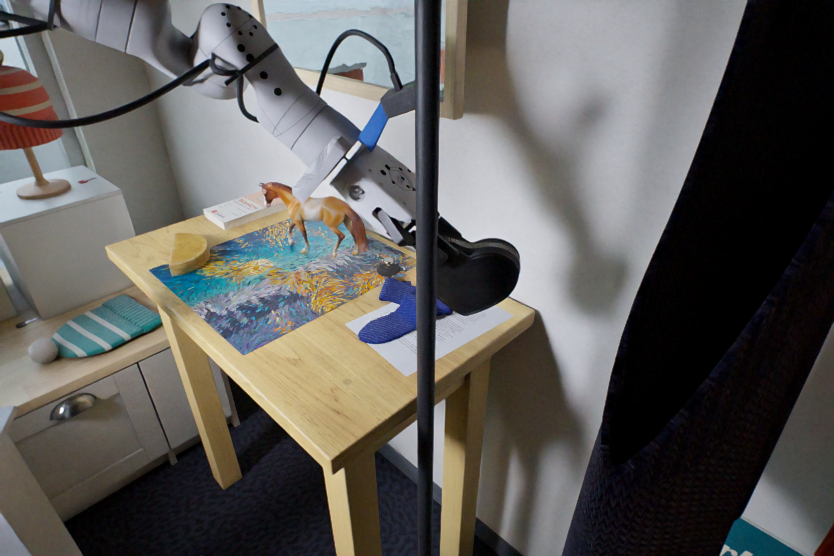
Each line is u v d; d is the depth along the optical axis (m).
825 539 0.556
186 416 1.521
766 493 0.746
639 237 0.733
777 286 0.177
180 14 1.444
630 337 0.202
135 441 1.439
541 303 0.911
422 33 0.460
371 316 0.898
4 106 1.267
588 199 0.767
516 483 1.170
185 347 1.233
